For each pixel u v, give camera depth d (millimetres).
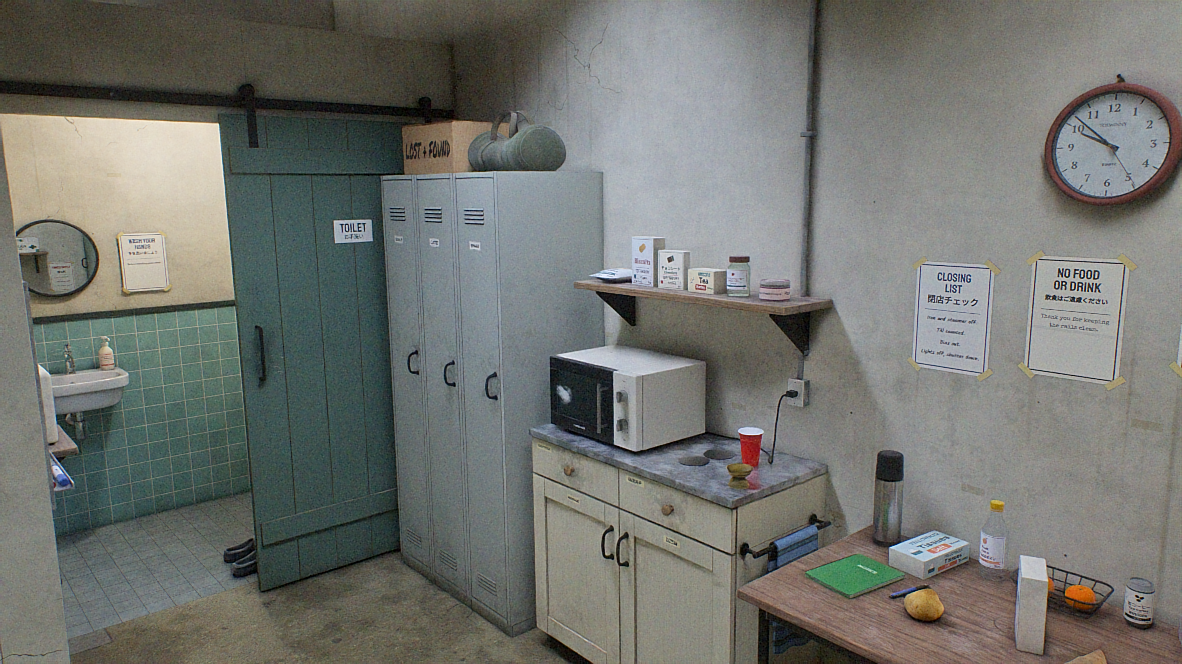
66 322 4238
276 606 3568
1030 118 2074
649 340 3203
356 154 3690
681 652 2622
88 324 4300
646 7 3006
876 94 2373
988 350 2218
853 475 2582
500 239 3018
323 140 3601
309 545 3791
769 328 2759
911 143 2312
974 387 2260
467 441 3356
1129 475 2005
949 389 2314
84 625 3450
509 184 3013
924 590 1996
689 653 2594
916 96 2286
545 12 3440
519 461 3200
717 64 2792
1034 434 2157
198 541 4243
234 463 4856
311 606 3562
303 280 3620
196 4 4443
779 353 2740
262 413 3579
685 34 2882
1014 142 2109
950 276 2272
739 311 2847
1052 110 2035
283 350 3605
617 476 2743
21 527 1554
